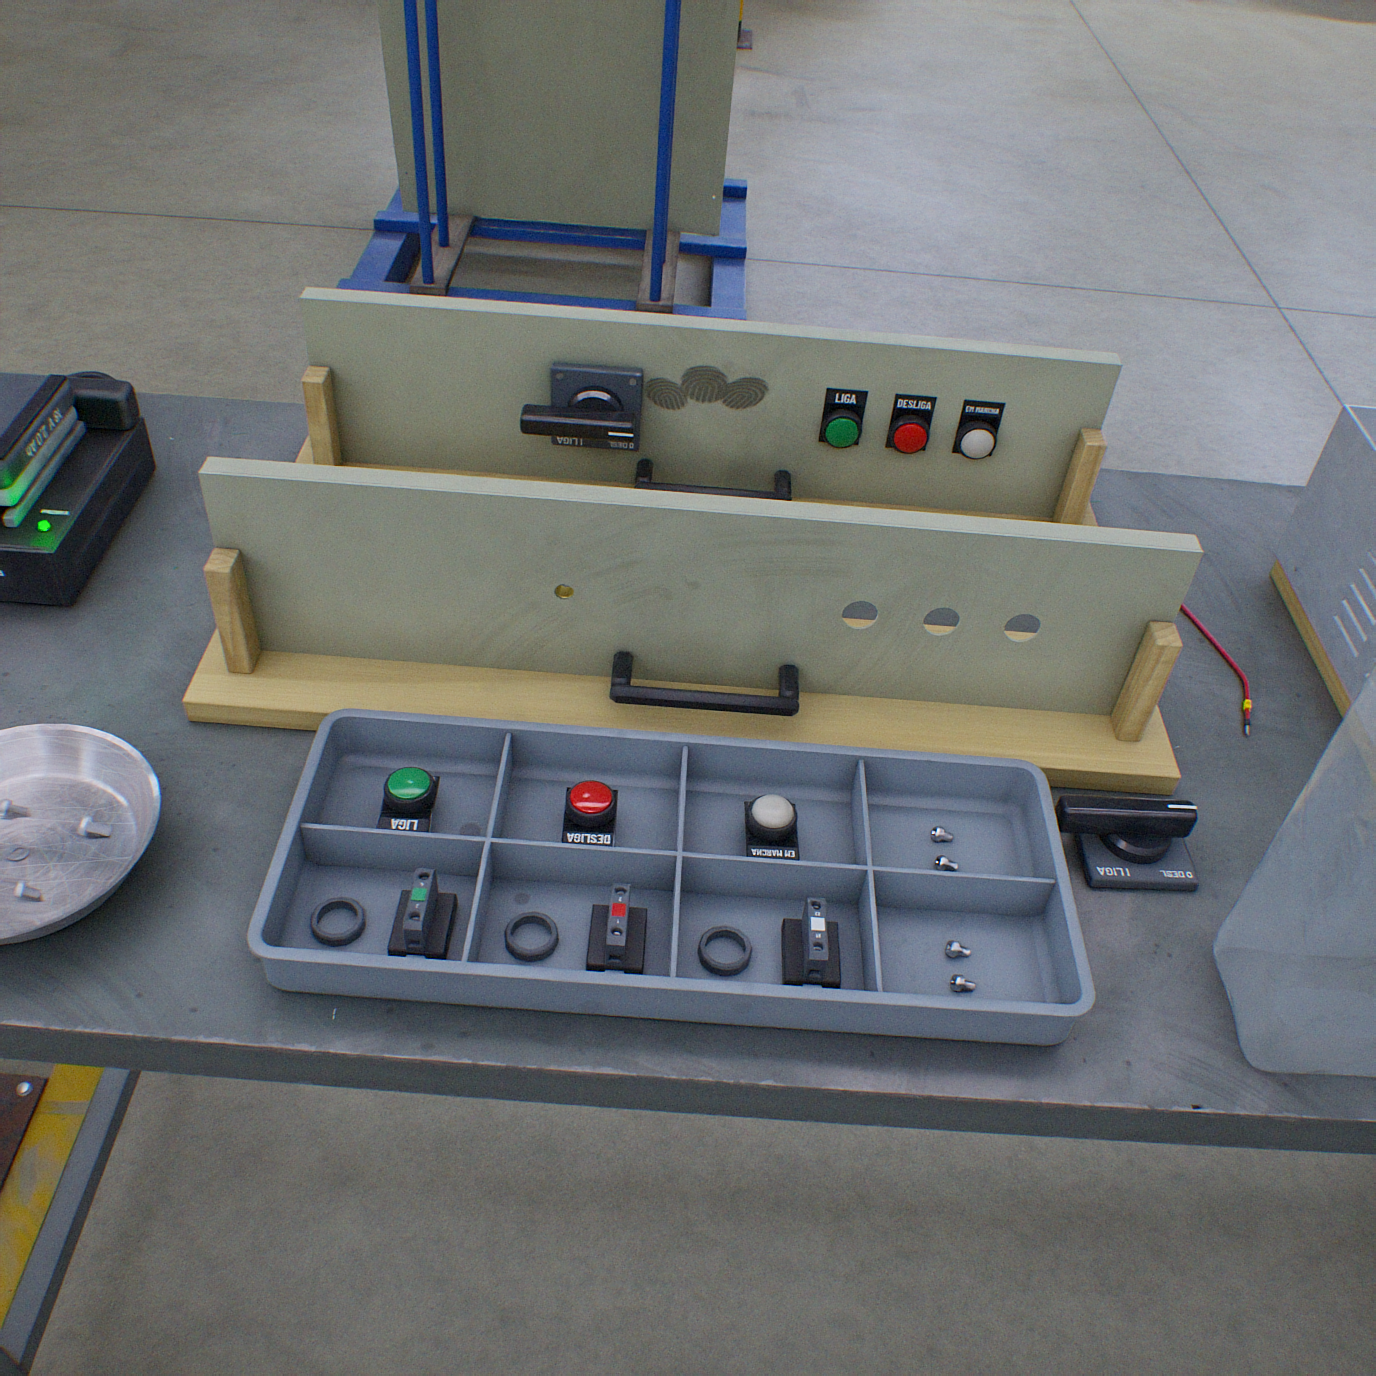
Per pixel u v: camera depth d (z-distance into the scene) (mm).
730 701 773
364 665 809
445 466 972
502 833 735
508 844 690
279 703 779
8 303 2879
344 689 792
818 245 3381
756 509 730
